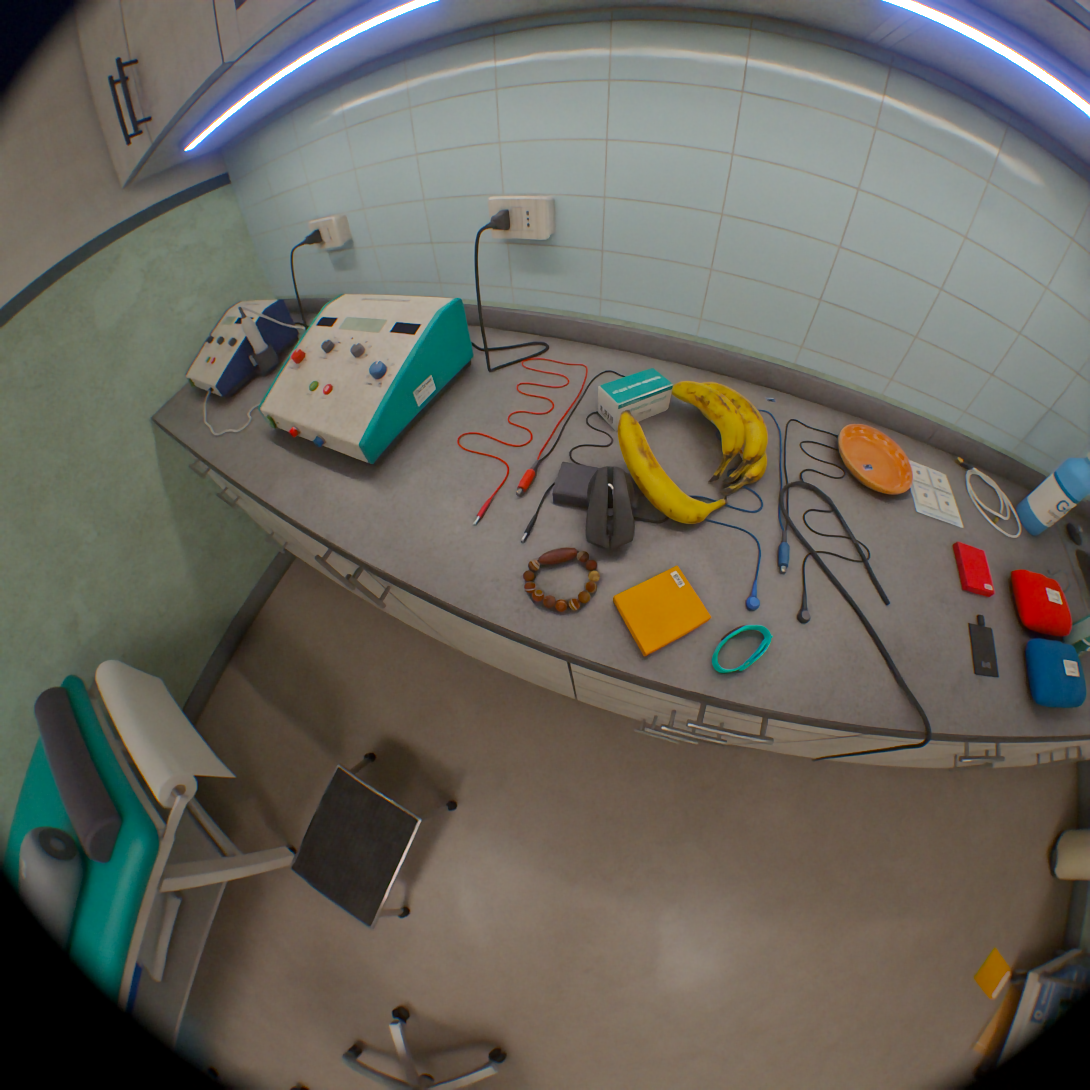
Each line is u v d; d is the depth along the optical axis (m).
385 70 0.371
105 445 0.492
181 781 0.345
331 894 0.464
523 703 1.070
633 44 0.307
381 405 0.480
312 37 0.183
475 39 0.326
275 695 0.962
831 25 0.190
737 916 0.608
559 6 0.260
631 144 0.434
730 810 0.844
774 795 0.861
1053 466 0.471
